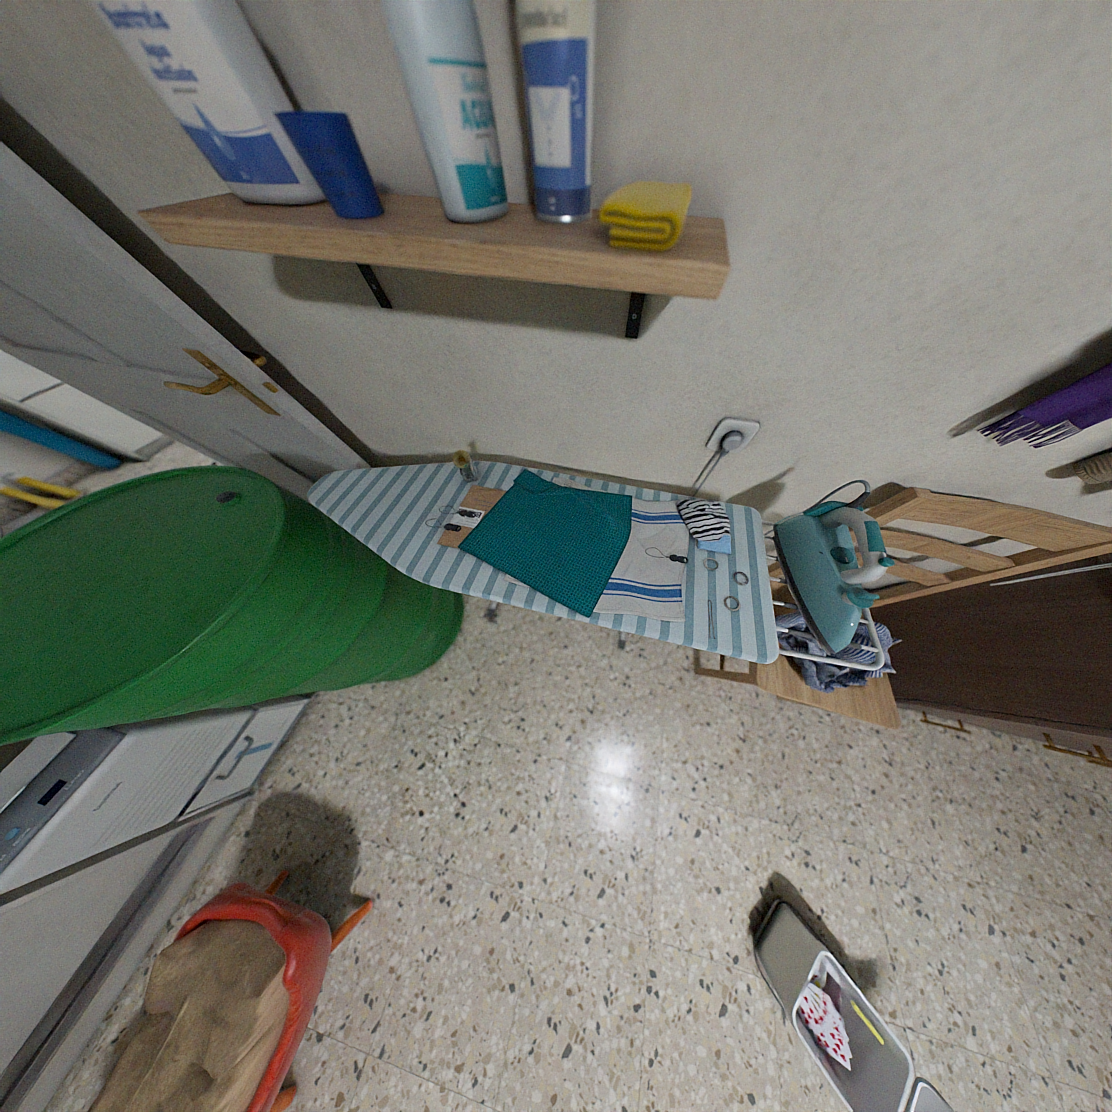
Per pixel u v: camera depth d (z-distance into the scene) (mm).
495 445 730
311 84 268
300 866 854
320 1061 683
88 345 551
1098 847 903
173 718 721
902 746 1037
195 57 209
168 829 752
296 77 266
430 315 450
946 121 216
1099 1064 697
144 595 444
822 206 266
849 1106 570
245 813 914
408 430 756
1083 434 395
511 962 766
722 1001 738
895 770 1000
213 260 447
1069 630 575
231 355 498
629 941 788
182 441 932
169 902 790
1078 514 519
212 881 835
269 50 256
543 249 220
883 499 595
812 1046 633
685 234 247
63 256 373
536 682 1131
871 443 481
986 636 691
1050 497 499
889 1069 611
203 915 618
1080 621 564
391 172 310
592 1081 675
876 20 190
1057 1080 685
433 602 1021
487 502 552
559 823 913
